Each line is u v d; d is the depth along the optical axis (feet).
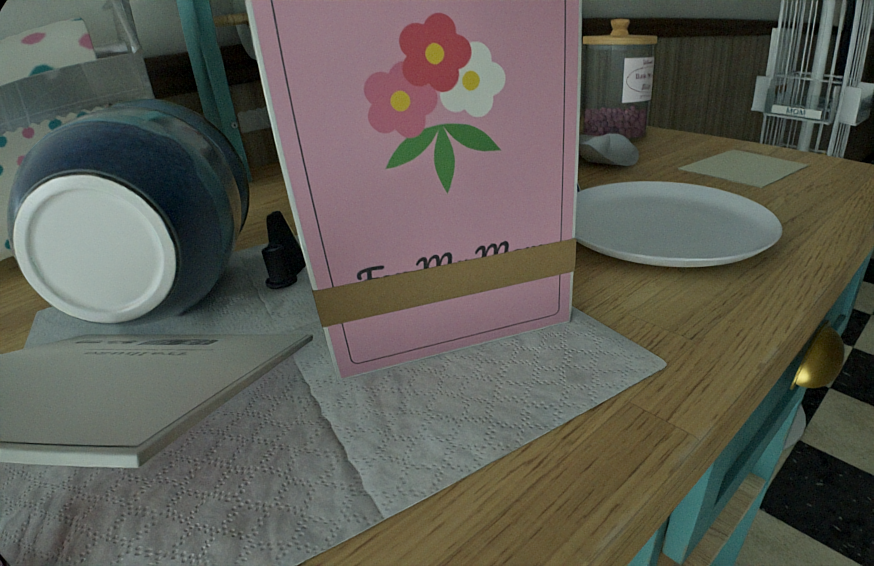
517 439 0.633
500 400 0.696
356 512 0.547
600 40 1.827
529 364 0.764
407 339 0.756
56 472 0.598
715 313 0.873
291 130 0.560
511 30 0.593
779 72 3.377
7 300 1.071
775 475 4.096
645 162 1.748
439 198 0.666
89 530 0.522
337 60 0.542
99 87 1.046
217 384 0.482
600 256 1.096
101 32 1.477
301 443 0.641
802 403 4.828
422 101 0.598
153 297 0.790
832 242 1.114
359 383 0.743
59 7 1.348
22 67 1.035
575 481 0.575
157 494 0.570
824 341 1.361
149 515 0.543
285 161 0.575
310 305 0.957
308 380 0.754
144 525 0.531
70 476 0.593
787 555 3.452
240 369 0.553
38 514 0.537
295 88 0.540
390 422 0.668
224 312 0.950
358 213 0.636
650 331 0.834
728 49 4.537
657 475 0.576
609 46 1.842
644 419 0.657
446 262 0.716
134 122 0.754
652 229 1.154
